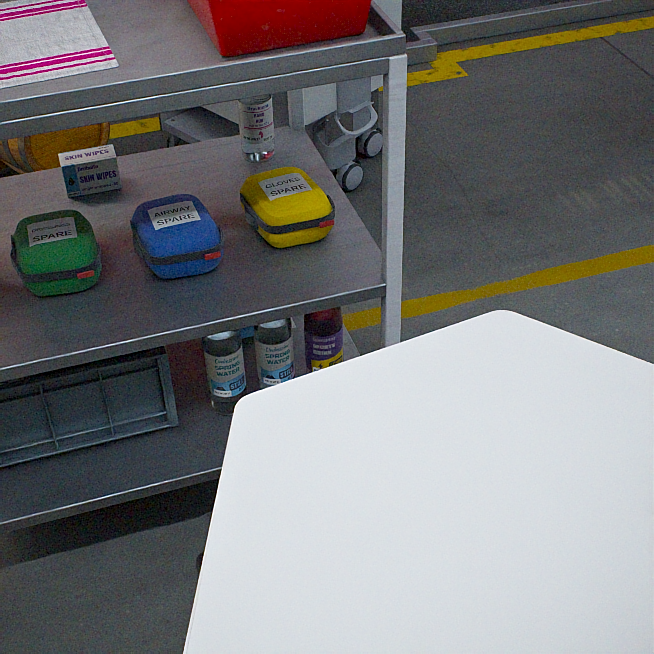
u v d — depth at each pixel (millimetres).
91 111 1205
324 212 1561
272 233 1547
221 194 1716
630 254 2391
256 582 812
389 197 1413
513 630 771
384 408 959
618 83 3055
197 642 771
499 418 944
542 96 3006
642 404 952
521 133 2842
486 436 927
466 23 3278
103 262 1575
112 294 1512
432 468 899
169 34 1353
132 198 1714
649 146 2767
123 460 1662
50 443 1659
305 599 798
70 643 1631
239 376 1686
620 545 829
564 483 881
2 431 1613
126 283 1532
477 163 2726
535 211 2541
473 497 872
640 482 879
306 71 1260
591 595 793
